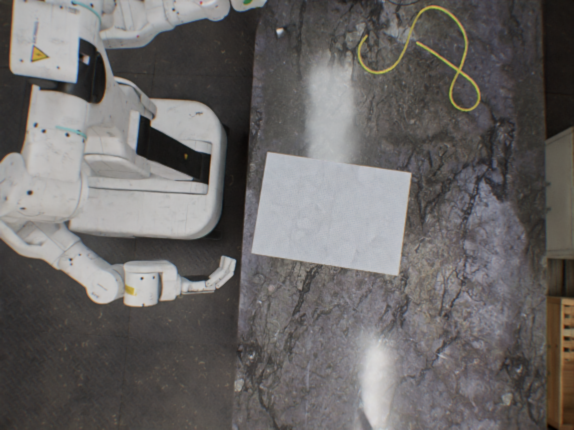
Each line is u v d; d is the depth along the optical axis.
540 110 1.319
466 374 1.242
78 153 0.844
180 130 1.674
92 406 1.939
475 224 1.287
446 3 1.363
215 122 1.676
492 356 1.246
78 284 1.999
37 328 1.982
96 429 1.928
